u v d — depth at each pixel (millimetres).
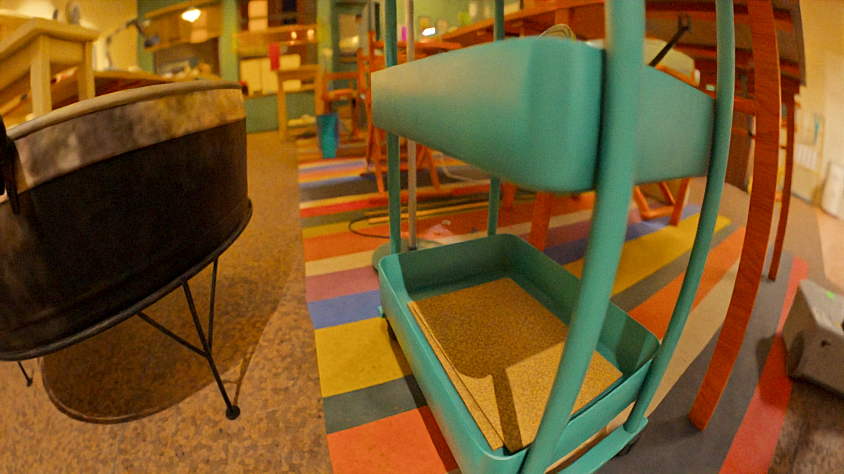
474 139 207
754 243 272
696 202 1493
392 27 465
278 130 5125
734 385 388
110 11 2982
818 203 1584
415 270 614
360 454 428
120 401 428
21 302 177
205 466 368
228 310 746
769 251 848
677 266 853
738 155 1885
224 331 671
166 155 335
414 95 299
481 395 377
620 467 347
